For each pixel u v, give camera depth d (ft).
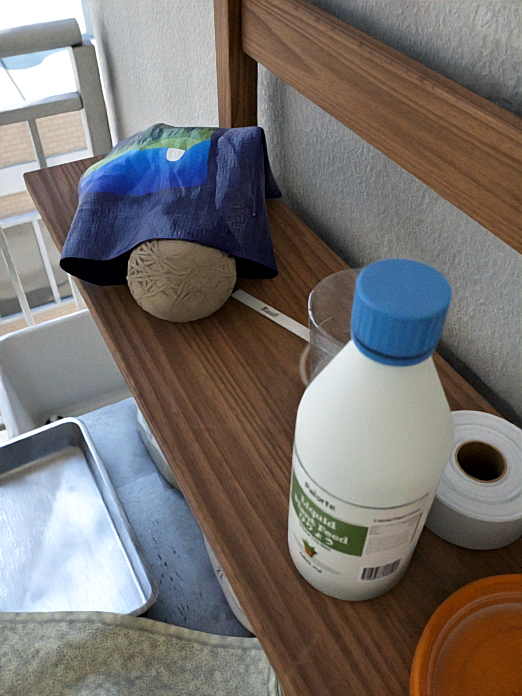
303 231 1.695
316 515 0.841
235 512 1.093
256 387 1.298
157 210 1.414
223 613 2.112
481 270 1.420
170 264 1.296
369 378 0.697
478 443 1.079
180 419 1.238
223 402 1.269
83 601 2.133
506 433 1.093
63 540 2.291
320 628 0.955
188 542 2.293
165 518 2.361
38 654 1.861
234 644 2.020
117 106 3.728
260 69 2.022
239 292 1.497
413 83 1.224
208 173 1.424
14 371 4.177
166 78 2.824
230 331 1.416
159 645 1.979
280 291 1.516
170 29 2.588
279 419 1.239
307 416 0.784
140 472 2.505
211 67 2.353
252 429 1.221
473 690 0.854
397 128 1.312
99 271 1.546
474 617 0.923
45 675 1.838
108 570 2.211
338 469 0.749
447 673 0.869
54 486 2.452
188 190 1.431
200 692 1.926
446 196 1.249
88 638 1.898
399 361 0.664
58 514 2.366
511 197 1.101
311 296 1.504
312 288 1.525
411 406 0.704
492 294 1.415
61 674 1.852
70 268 1.478
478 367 1.546
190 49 2.473
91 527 2.328
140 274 1.321
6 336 4.040
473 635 0.906
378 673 0.910
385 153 1.377
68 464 2.524
